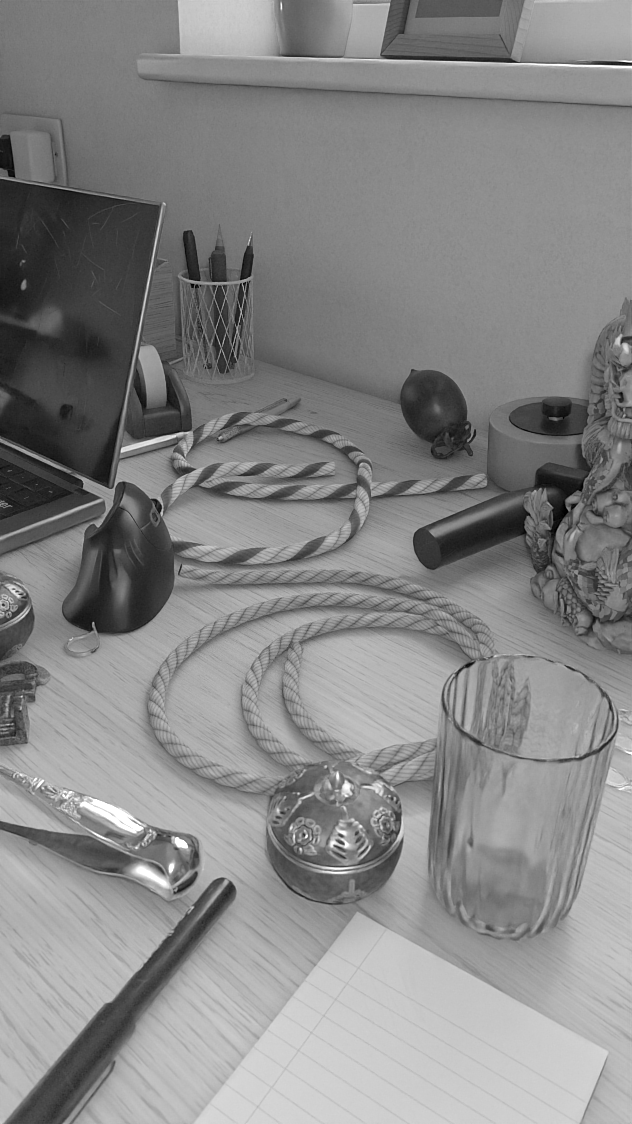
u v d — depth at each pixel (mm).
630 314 490
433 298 885
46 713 487
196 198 1064
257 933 368
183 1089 312
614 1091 314
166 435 818
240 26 1047
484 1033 326
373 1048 321
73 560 633
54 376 721
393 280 910
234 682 515
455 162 818
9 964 353
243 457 802
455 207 834
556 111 740
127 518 564
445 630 553
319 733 464
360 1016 331
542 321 814
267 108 945
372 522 696
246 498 728
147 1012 336
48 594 593
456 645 552
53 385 722
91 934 366
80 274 695
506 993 347
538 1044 323
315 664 532
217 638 553
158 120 1062
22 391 748
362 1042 323
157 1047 325
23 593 523
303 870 365
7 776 388
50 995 342
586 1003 344
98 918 372
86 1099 308
